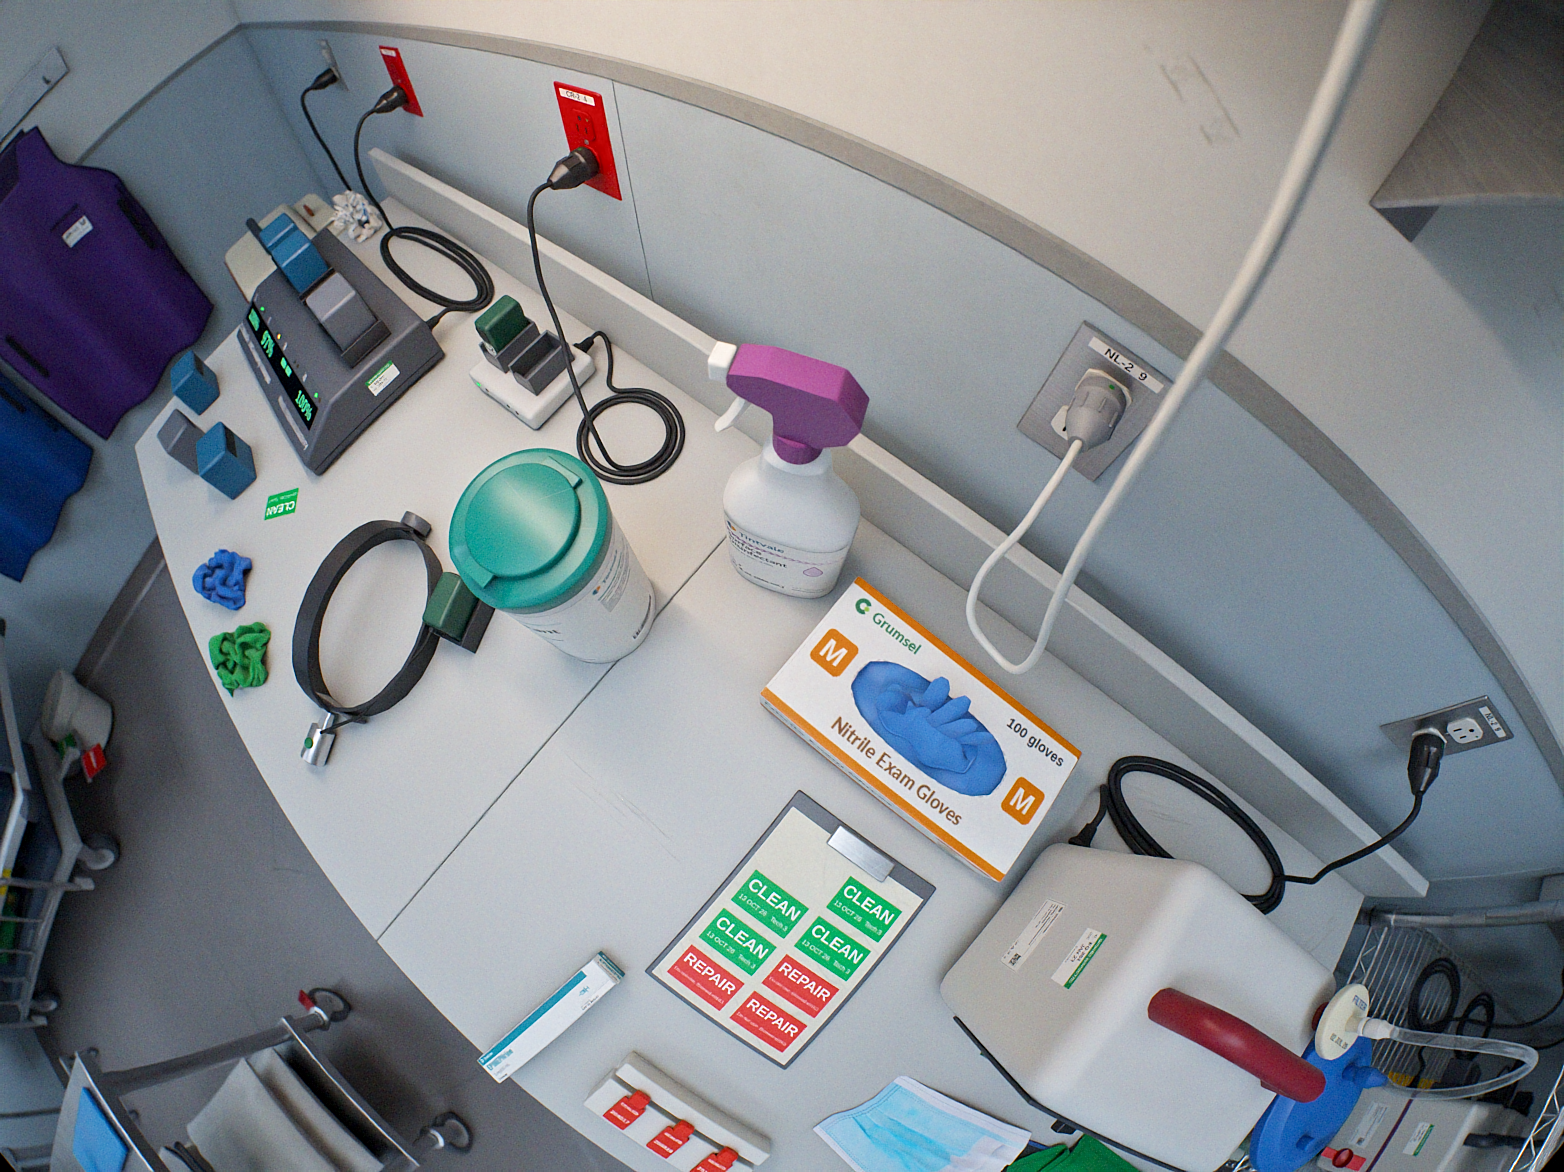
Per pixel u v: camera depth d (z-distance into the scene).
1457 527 0.181
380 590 0.523
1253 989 0.200
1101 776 0.466
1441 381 0.155
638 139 0.420
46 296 0.629
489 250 0.689
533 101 0.456
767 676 0.505
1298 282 0.191
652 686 0.498
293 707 0.464
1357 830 0.334
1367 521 0.232
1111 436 0.343
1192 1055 0.187
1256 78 0.143
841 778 0.469
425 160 0.715
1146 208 0.226
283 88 0.912
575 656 0.475
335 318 0.498
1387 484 0.210
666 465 0.584
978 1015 0.295
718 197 0.422
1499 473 0.145
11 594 0.789
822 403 0.297
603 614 0.401
